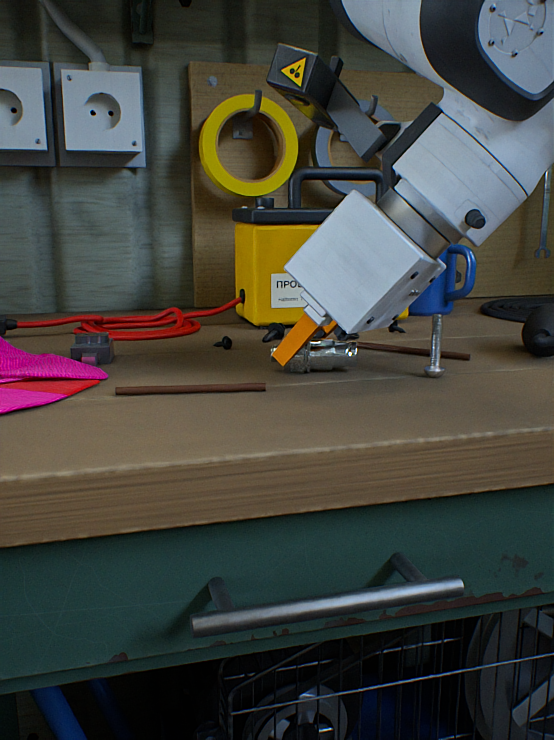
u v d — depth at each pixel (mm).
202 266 878
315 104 497
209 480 371
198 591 407
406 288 500
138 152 819
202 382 525
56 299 869
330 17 884
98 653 399
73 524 357
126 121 788
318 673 612
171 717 841
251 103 813
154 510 367
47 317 822
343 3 490
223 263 884
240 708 653
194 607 409
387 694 880
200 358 606
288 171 835
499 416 441
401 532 434
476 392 497
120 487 359
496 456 415
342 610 383
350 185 861
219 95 839
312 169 752
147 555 394
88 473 353
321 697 616
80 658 397
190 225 882
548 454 424
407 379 534
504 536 455
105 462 363
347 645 705
